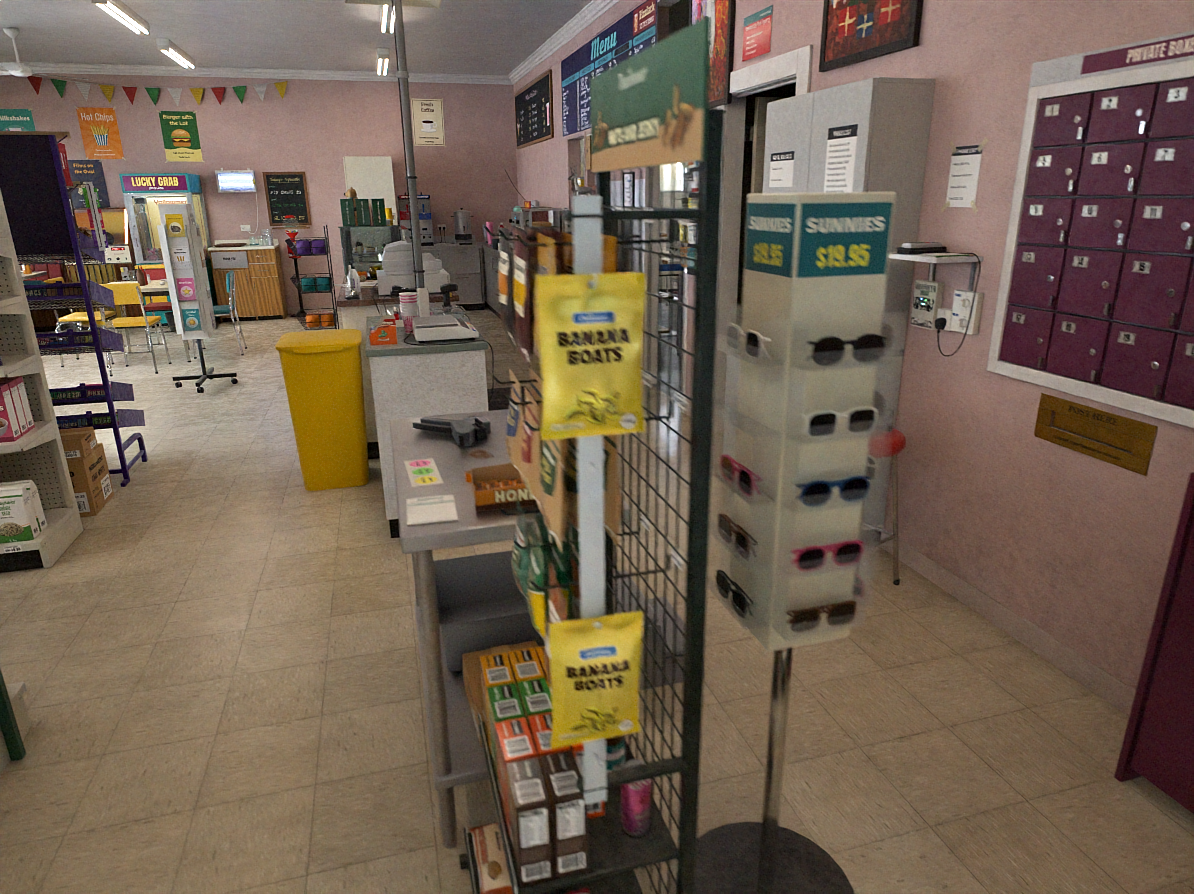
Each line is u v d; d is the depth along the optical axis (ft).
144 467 14.808
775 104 11.128
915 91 9.154
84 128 30.272
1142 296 6.929
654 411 18.205
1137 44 6.736
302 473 13.417
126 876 5.830
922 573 10.253
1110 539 7.516
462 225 34.098
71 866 5.923
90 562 10.928
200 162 31.730
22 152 12.124
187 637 9.021
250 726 7.481
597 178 4.559
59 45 25.956
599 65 21.733
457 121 34.004
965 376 9.193
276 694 7.961
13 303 10.457
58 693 8.017
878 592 9.844
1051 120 7.667
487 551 11.120
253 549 11.274
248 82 31.357
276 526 12.059
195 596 9.954
